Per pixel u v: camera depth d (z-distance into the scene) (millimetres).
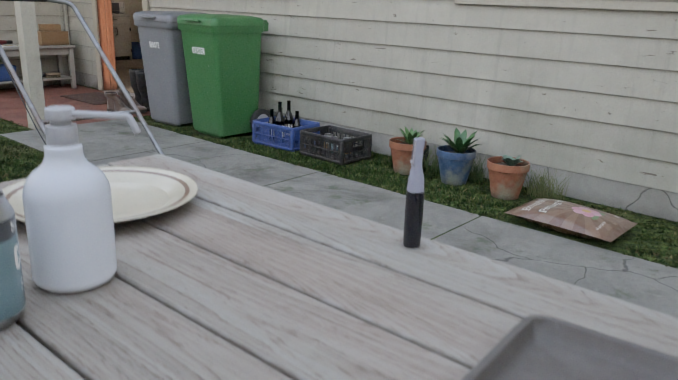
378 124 4292
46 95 6208
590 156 3381
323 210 865
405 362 508
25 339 520
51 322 549
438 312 592
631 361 511
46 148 579
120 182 933
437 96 3931
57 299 590
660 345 548
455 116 3879
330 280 651
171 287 622
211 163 3927
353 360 508
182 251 710
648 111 3142
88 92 6485
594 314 599
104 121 5072
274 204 883
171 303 592
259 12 4836
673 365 495
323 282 645
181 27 4522
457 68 3801
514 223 3057
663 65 3050
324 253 719
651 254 2728
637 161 3228
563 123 3443
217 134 4602
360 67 4304
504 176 3348
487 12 3604
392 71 4133
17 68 6576
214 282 636
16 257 532
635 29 3101
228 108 4556
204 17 4328
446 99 3906
